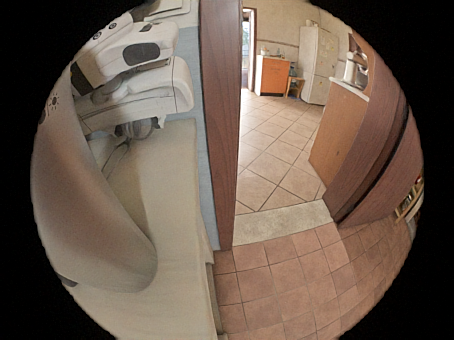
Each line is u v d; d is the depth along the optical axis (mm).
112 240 58
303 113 2394
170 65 134
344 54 1663
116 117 168
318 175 1367
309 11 1376
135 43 71
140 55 85
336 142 1051
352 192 816
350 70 690
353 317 421
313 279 752
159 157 213
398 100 295
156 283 103
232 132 328
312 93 2557
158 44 81
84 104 118
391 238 791
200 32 169
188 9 128
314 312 584
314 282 736
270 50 2385
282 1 1289
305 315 583
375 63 330
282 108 2475
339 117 950
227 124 312
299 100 2839
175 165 200
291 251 906
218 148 354
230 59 214
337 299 605
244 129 1918
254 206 1158
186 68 151
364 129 647
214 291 697
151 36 75
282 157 1546
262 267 847
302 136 1845
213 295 678
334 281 708
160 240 131
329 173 1199
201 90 263
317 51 1849
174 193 169
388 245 756
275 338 497
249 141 1733
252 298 713
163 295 96
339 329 391
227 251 927
